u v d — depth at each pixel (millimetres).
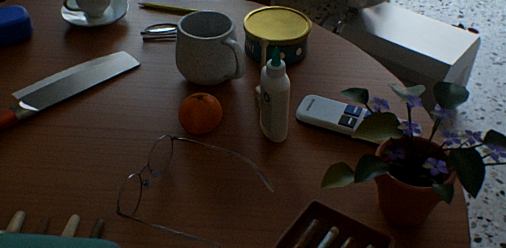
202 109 758
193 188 709
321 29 1006
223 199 696
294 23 925
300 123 804
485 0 2677
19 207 680
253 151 763
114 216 672
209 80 845
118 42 961
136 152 757
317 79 891
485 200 1711
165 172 729
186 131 791
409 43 1829
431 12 2579
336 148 770
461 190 716
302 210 657
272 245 645
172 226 663
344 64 924
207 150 762
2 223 661
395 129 621
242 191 707
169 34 968
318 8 2586
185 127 770
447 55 1780
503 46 2372
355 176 587
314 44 968
